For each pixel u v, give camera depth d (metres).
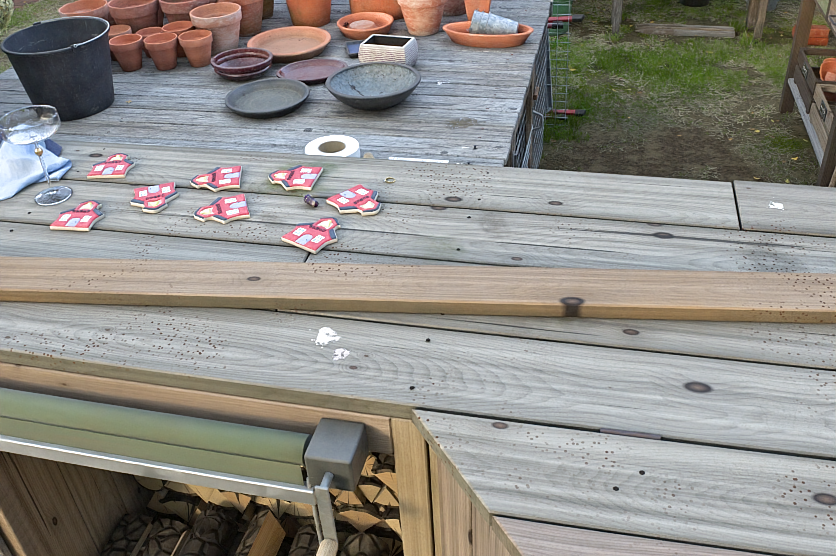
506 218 1.355
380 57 2.850
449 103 2.643
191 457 1.075
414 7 3.095
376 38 2.938
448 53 3.021
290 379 1.058
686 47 4.852
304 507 1.723
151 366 1.092
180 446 1.067
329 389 1.039
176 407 1.116
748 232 1.285
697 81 4.444
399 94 2.531
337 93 2.548
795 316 1.088
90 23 2.782
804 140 3.826
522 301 1.127
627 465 0.909
